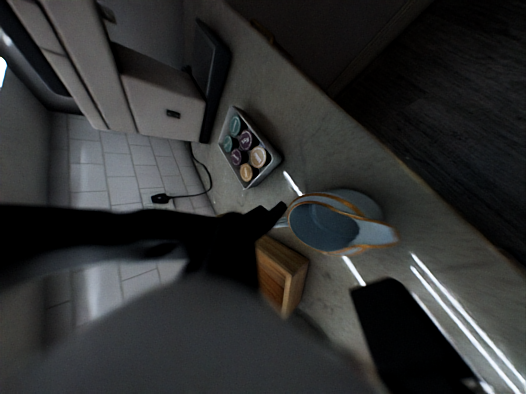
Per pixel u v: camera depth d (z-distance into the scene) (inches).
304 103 6.47
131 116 11.40
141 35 15.46
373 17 21.15
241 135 9.56
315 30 20.31
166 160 23.44
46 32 6.51
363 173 5.29
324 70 26.93
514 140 19.00
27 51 7.00
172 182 21.74
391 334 2.12
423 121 24.71
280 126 7.90
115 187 17.44
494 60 18.82
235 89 10.44
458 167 22.98
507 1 17.40
